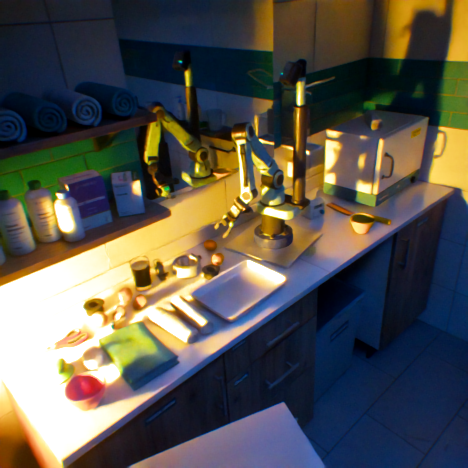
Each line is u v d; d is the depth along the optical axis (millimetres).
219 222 1777
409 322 2598
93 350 1373
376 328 2400
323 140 2370
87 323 1528
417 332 2705
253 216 2156
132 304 1606
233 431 1180
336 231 1999
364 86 2469
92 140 1478
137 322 1474
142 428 1286
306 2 1955
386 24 2280
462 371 2434
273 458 1110
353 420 2192
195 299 1585
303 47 2032
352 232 1983
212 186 1917
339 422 2185
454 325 2636
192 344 1407
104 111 1315
